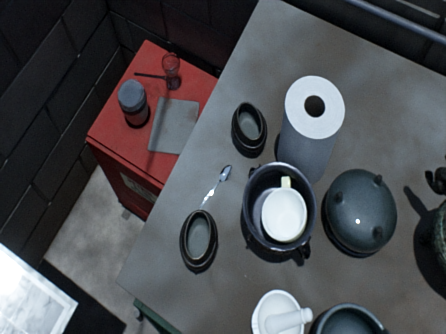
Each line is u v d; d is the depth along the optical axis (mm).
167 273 1057
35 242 2224
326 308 1012
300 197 990
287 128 987
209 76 1928
